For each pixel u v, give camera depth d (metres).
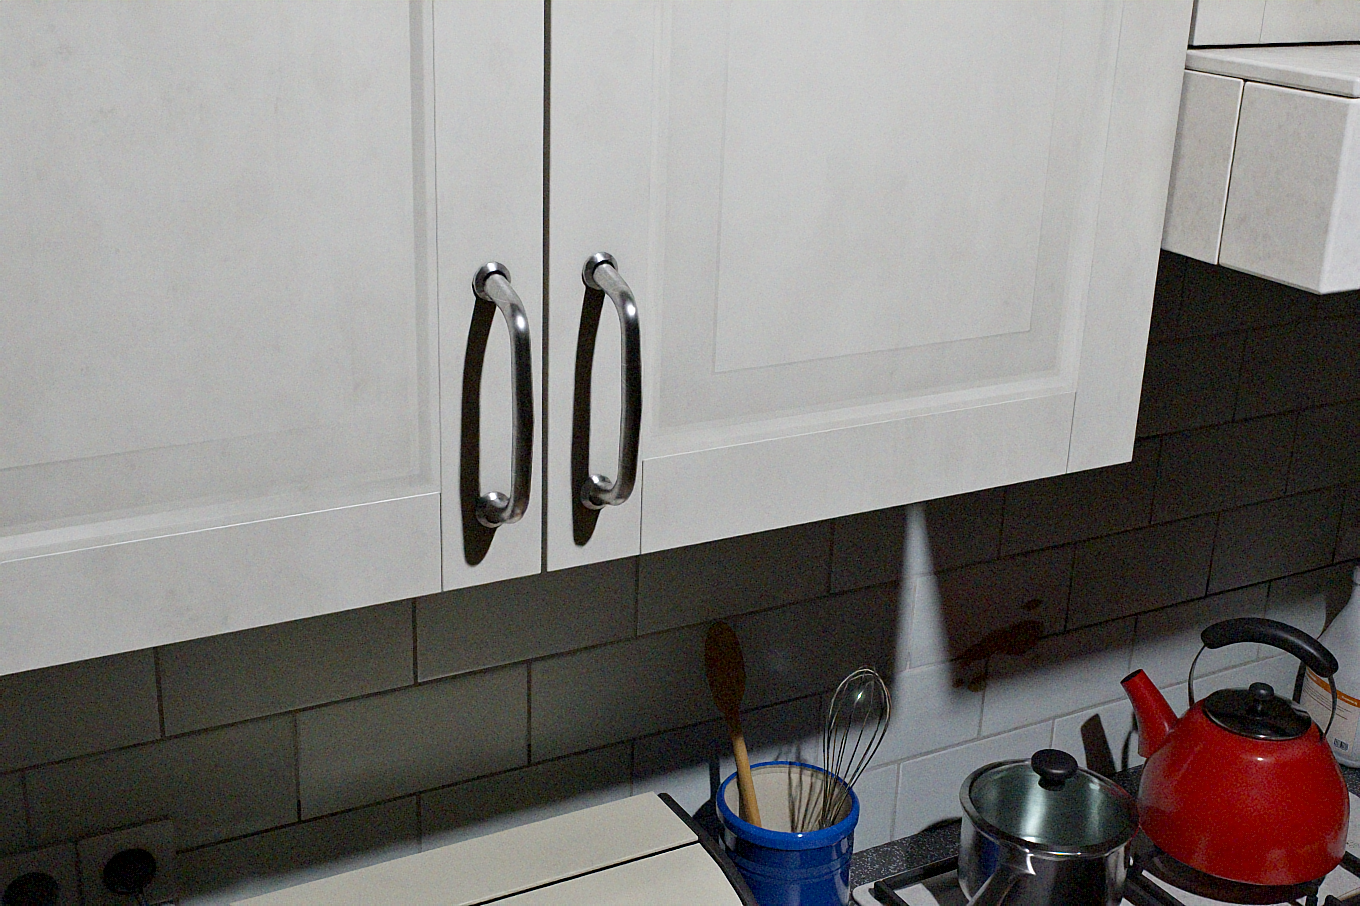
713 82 0.895
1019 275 1.045
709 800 1.529
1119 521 1.685
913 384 1.038
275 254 0.804
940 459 1.060
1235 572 1.804
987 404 1.065
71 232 0.754
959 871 1.508
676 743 1.488
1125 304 1.097
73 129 0.740
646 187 0.892
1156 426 1.667
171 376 0.798
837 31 0.921
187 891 1.290
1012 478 1.097
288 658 1.269
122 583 0.817
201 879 1.293
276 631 1.257
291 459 0.846
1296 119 0.991
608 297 0.902
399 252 0.842
